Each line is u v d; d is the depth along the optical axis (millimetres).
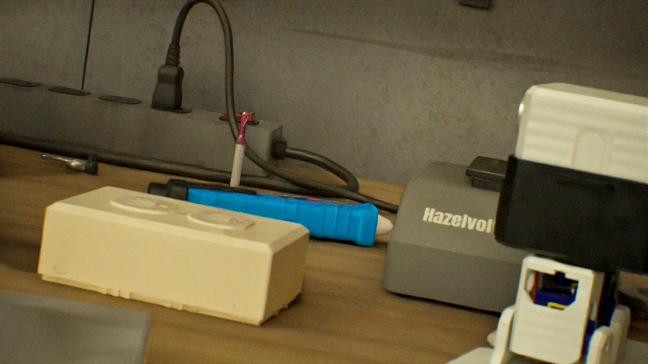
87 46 1169
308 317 674
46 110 1083
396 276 741
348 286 753
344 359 612
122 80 1168
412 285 740
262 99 1156
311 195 1024
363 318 689
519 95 1131
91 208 657
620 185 597
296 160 1159
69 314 520
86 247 655
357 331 663
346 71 1145
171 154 1076
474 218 751
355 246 863
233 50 1154
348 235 861
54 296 640
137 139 1077
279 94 1154
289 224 695
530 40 1125
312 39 1145
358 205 874
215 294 644
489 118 1136
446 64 1135
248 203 846
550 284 665
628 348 688
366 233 861
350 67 1144
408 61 1138
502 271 731
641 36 1115
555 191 606
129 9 1160
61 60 1172
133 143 1078
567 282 665
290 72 1151
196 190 842
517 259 731
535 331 614
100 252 654
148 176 996
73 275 658
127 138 1078
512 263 730
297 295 715
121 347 490
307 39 1146
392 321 692
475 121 1138
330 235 859
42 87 1107
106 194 698
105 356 476
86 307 534
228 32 1054
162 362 567
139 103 1103
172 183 838
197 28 1155
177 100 1089
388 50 1139
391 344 649
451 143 1142
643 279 903
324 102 1150
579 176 602
